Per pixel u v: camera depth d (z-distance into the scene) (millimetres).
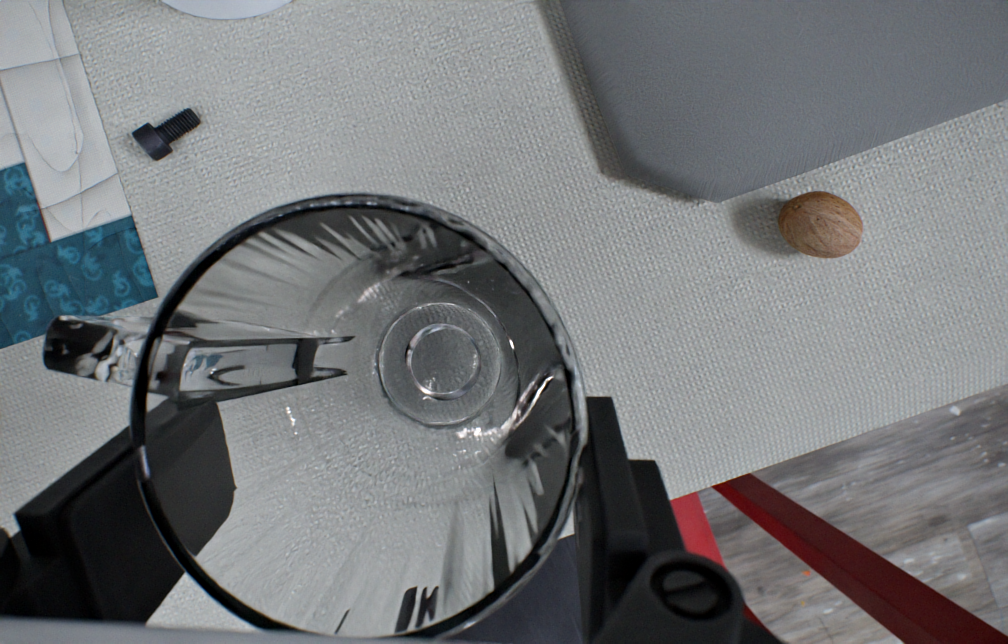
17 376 221
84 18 219
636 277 214
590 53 203
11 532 221
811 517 528
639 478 94
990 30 196
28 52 219
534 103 214
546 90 214
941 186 210
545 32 214
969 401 1091
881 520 1097
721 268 213
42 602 79
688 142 199
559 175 214
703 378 213
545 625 866
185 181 218
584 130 214
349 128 216
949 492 1093
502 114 215
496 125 215
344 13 216
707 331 213
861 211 211
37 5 219
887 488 1097
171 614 220
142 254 218
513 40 214
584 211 214
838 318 212
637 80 200
